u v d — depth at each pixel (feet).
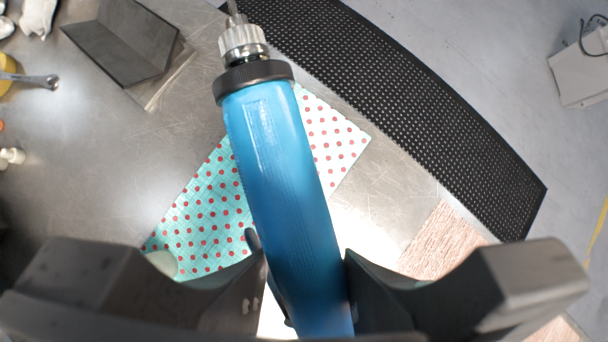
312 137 1.440
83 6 1.460
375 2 5.041
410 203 1.440
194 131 1.400
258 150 0.367
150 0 1.500
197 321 0.174
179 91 1.425
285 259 0.386
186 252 1.301
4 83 1.276
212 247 1.318
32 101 1.333
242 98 0.360
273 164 0.368
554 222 4.700
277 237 0.382
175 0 1.512
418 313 0.173
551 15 5.679
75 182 1.297
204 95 1.433
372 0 5.043
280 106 0.371
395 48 4.862
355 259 0.375
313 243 0.385
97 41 1.263
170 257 1.238
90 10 1.459
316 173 0.411
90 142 1.338
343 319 0.405
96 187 1.307
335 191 1.416
